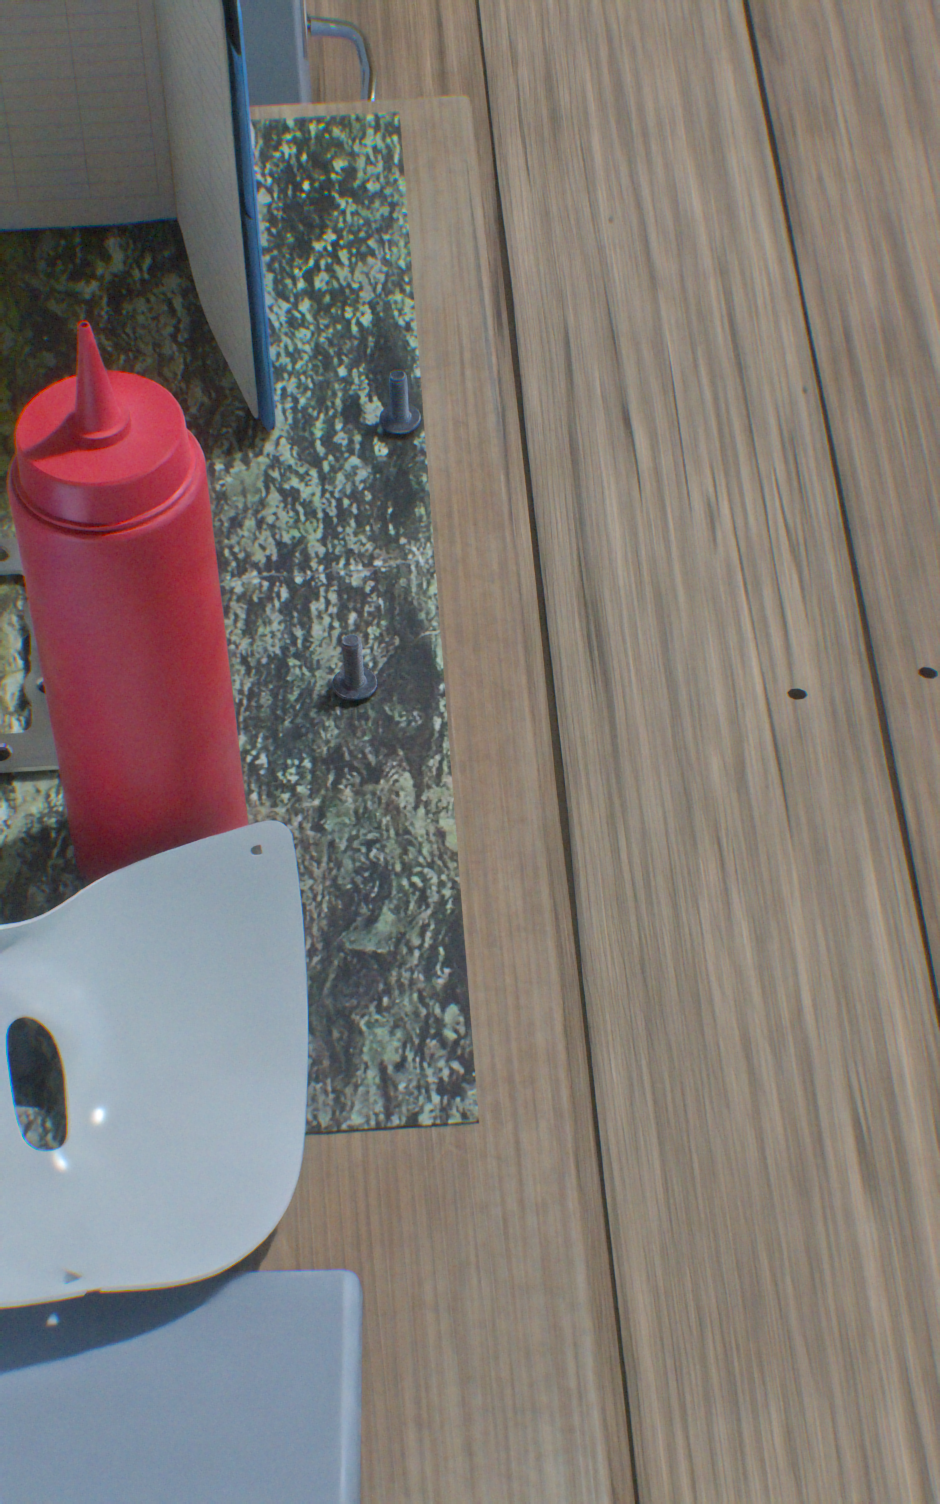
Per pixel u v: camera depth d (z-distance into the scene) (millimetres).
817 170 2462
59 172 1231
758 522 2229
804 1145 1908
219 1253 931
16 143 1221
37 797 1071
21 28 1185
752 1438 1787
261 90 1940
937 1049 1950
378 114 1290
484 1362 934
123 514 922
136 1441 902
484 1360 935
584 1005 1981
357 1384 915
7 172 1230
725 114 2508
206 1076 994
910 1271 1852
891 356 2331
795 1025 1963
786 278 2387
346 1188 973
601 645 2161
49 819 1065
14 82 1202
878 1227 1871
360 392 1189
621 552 2214
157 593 942
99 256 1240
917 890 2031
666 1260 1861
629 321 2360
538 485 2257
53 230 1250
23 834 1061
